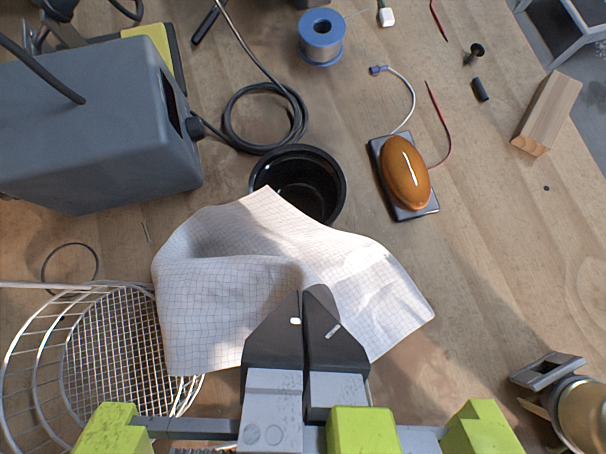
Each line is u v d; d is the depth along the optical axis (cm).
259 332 12.8
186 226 28.3
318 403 10.4
